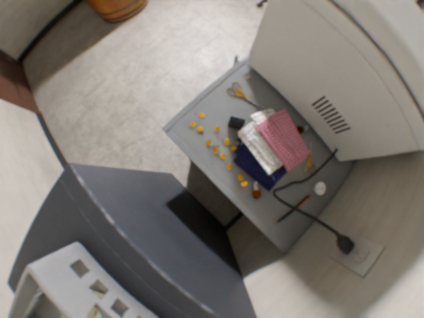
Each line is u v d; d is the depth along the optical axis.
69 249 0.192
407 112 0.176
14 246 0.369
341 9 0.162
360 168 0.436
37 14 0.933
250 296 0.404
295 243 0.457
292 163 0.405
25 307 0.141
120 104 1.184
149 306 0.227
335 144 0.424
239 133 0.439
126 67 1.205
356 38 0.177
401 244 0.172
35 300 0.177
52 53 1.217
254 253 0.593
